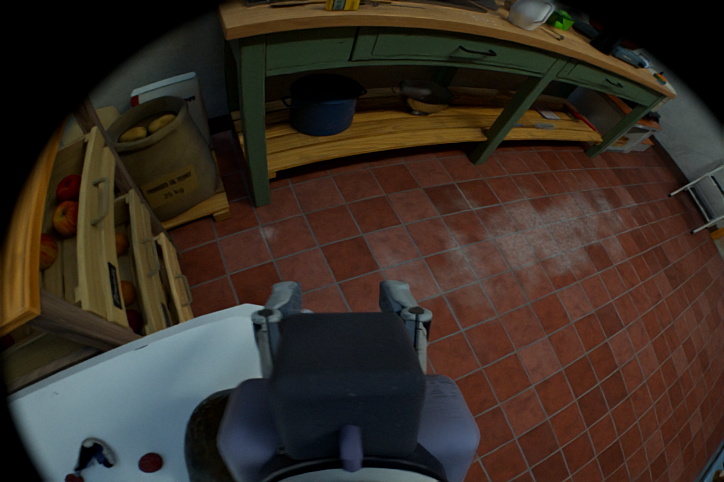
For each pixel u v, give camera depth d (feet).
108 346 1.234
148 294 1.940
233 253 3.736
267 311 0.426
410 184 4.538
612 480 4.002
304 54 1.895
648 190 6.317
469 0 2.181
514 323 4.284
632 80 3.027
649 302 5.115
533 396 4.067
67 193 1.302
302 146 3.648
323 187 4.230
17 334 1.179
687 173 6.726
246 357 0.821
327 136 3.747
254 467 0.199
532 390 4.086
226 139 4.143
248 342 0.832
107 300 1.294
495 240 4.583
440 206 4.537
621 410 4.346
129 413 0.698
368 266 4.054
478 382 3.959
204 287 3.550
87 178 1.178
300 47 1.799
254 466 0.198
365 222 4.211
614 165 6.169
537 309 4.428
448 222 4.488
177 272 3.047
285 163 3.510
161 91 2.438
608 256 5.113
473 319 4.169
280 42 1.670
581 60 2.570
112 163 1.586
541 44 2.177
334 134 3.749
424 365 0.357
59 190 1.276
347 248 4.060
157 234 2.863
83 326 0.970
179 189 3.010
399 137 3.980
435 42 2.099
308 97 3.084
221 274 3.636
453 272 4.285
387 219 4.292
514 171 5.125
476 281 4.330
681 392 4.815
